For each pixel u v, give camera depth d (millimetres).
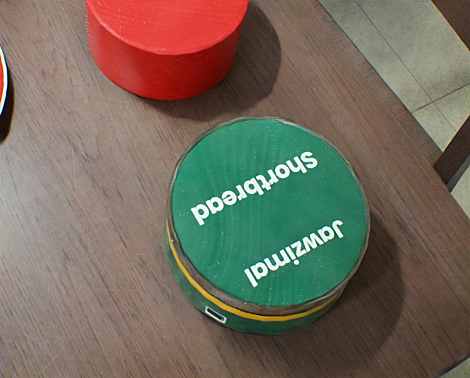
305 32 890
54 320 693
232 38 789
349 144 824
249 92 839
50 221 737
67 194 753
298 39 883
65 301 702
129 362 684
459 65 1898
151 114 809
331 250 693
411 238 780
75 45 839
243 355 700
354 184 729
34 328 687
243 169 721
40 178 757
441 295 754
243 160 726
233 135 738
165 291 719
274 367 698
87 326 694
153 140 795
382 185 805
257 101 835
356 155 819
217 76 823
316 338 717
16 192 747
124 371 679
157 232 746
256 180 717
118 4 778
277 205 708
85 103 805
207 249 678
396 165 819
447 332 737
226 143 732
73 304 702
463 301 754
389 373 710
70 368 674
